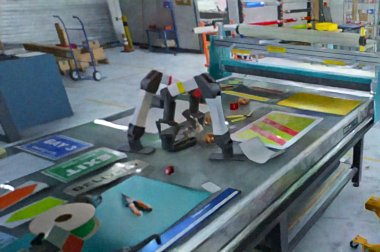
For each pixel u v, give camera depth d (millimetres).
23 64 4307
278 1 9665
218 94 1777
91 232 1315
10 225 1322
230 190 1591
